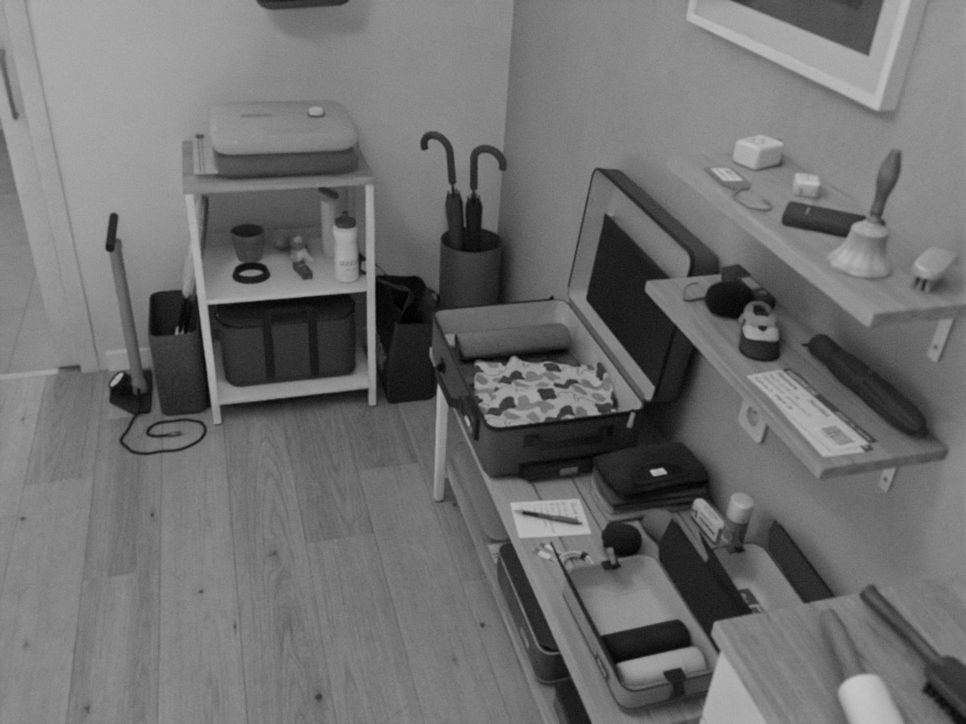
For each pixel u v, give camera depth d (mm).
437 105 2931
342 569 2369
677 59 1887
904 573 1385
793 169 1510
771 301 1568
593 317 2257
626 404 2032
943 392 1270
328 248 2896
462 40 2842
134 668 2072
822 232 1285
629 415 1930
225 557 2383
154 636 2152
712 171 1469
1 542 2385
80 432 2799
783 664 1056
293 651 2137
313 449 2789
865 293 1130
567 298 2641
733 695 1102
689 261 1897
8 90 2550
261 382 2899
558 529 1813
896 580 1404
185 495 2580
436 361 2251
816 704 1011
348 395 3047
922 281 1138
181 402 2872
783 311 1591
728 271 1654
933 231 1257
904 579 1386
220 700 2012
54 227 2787
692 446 1998
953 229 1223
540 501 1882
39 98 2583
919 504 1339
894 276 1177
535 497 1893
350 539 2465
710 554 1588
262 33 2668
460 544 2471
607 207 2229
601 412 2011
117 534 2433
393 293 3200
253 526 2487
